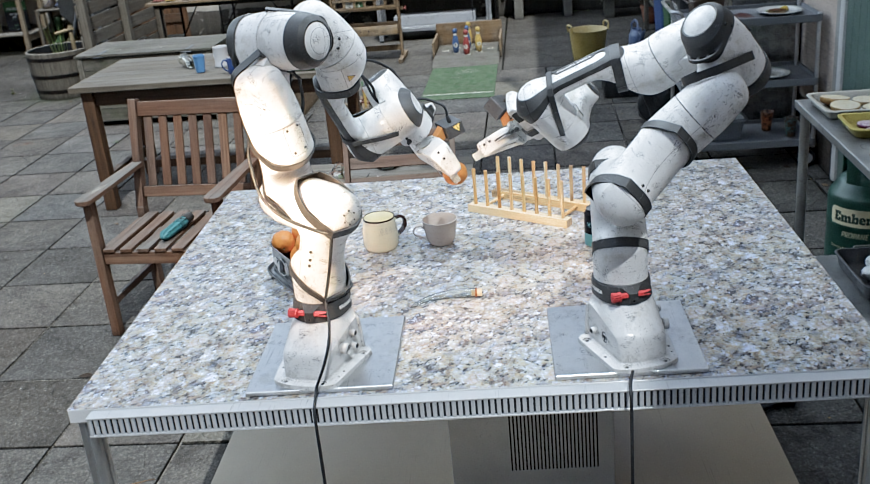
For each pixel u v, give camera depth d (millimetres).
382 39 10129
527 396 1818
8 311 4469
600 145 6147
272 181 1836
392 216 2543
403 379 1905
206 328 2188
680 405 1816
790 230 2446
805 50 5638
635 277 1878
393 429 2882
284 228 2751
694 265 2295
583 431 2497
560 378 1851
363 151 2079
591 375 1846
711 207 2638
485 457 2535
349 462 2742
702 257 2334
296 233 2437
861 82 4705
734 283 2187
